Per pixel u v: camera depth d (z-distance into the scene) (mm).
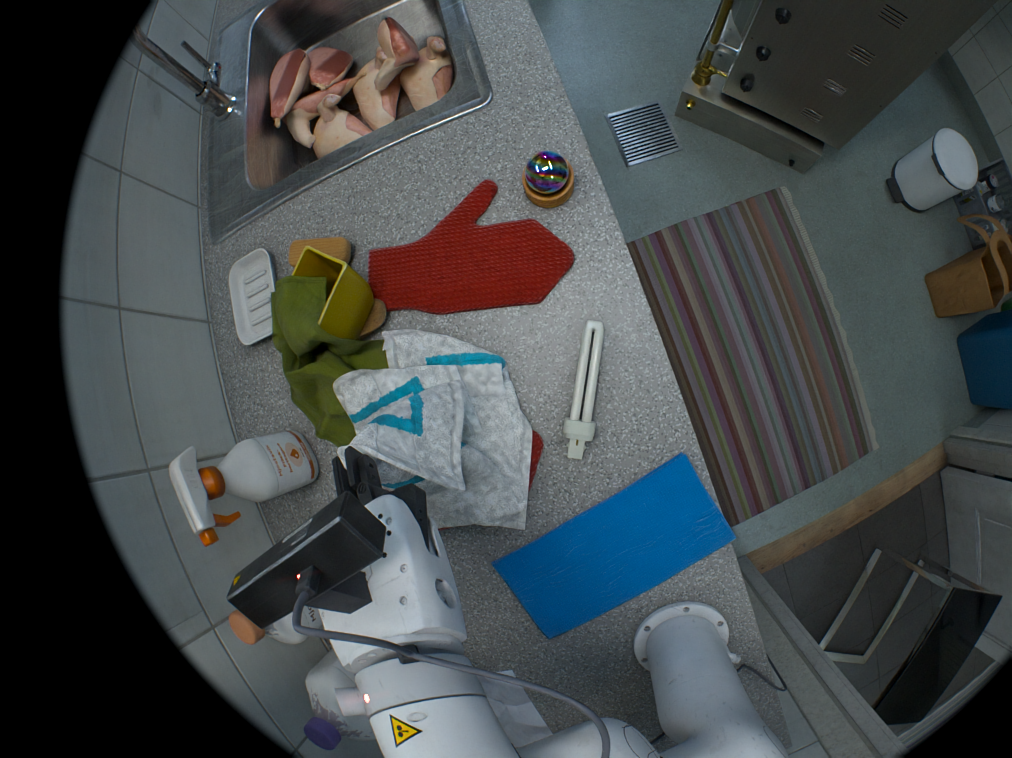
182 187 544
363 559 192
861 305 1490
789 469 1427
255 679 336
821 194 1531
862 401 1454
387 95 749
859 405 1449
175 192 523
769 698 509
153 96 457
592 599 527
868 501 1413
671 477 543
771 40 1034
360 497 297
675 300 1483
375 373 518
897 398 1456
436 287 563
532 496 546
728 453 1434
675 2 1613
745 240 1504
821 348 1469
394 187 585
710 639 457
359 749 413
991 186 1437
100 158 337
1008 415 1256
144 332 409
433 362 554
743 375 1459
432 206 583
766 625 943
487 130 594
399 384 521
